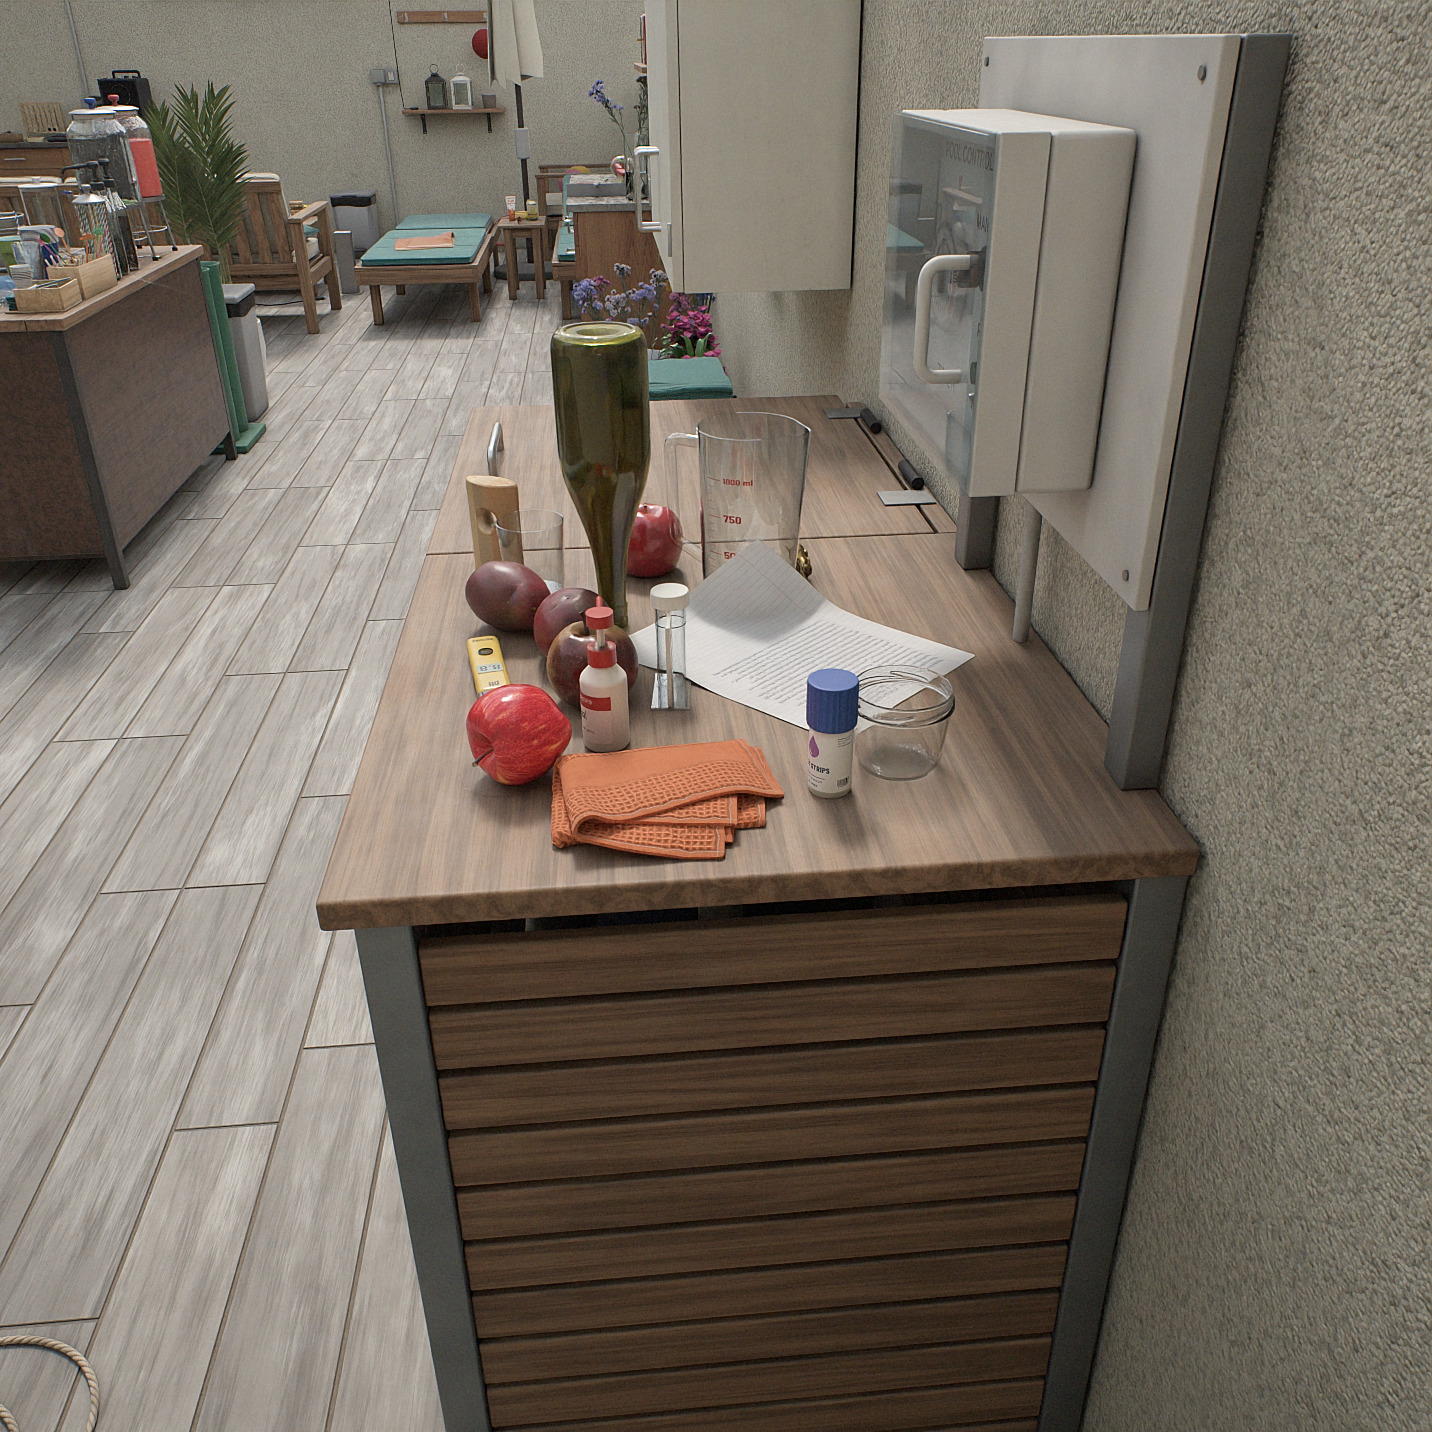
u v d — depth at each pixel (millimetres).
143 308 3835
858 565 1385
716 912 1363
